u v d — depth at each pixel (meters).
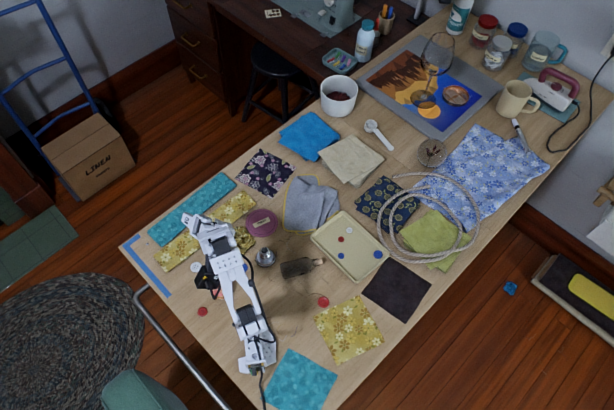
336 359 1.007
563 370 1.808
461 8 1.464
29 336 1.887
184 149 2.389
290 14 1.771
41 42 2.037
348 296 1.083
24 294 1.981
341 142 1.287
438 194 1.224
